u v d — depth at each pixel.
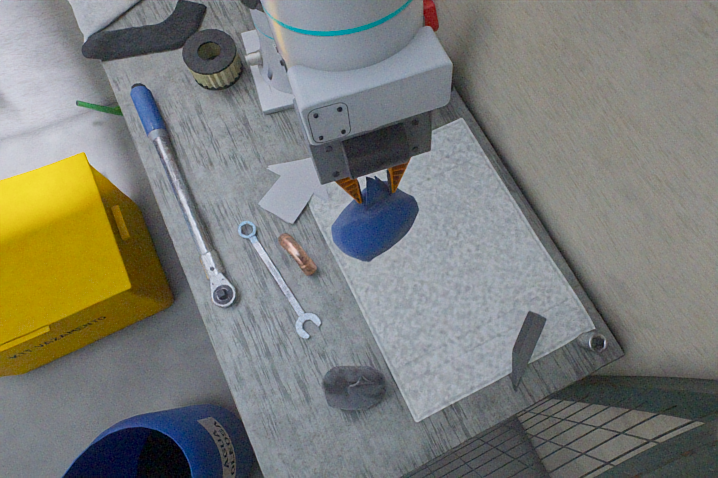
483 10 0.693
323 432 0.697
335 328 0.740
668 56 0.453
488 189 0.805
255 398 0.711
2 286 1.278
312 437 0.695
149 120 0.810
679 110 0.465
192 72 0.836
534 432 1.420
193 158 0.828
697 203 0.493
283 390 0.714
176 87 0.870
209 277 0.746
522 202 0.802
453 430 0.697
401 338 0.732
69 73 1.673
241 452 1.342
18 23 1.482
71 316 1.284
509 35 0.661
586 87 0.564
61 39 1.557
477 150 0.826
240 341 0.735
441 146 0.829
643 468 0.452
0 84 1.628
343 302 0.752
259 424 0.700
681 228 0.526
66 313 1.255
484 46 0.733
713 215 0.484
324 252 0.777
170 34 0.895
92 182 1.365
